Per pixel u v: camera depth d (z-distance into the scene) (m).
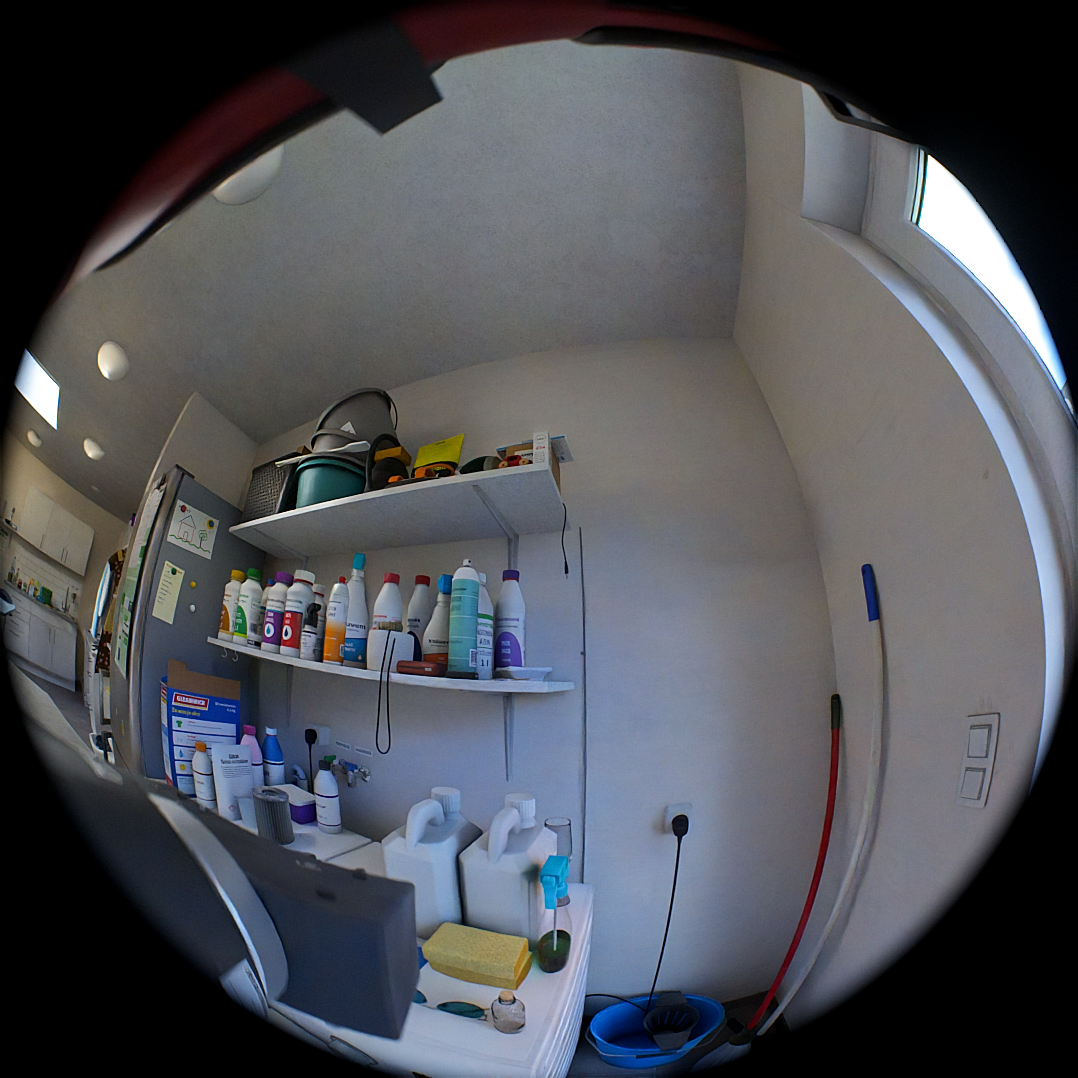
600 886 0.584
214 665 0.820
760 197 0.497
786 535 0.817
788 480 0.868
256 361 1.097
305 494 0.865
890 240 0.254
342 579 0.761
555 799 0.713
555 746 0.768
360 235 0.724
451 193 0.650
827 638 0.688
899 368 0.328
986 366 0.158
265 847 0.062
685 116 0.353
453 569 1.008
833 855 0.389
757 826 0.554
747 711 0.688
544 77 0.286
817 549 0.777
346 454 0.924
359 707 0.911
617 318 1.118
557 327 1.171
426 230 0.762
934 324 0.220
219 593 0.904
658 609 0.839
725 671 0.741
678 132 0.414
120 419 0.993
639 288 0.985
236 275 0.674
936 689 0.269
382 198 0.618
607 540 0.936
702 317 1.061
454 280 0.960
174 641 0.666
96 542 1.828
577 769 0.734
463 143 0.490
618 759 0.723
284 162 0.358
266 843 0.066
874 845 0.265
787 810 0.545
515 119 0.427
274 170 0.355
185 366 0.944
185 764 0.451
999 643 0.136
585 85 0.308
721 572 0.832
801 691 0.663
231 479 1.446
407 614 0.989
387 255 0.823
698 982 0.318
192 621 0.762
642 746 0.723
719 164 0.482
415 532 0.976
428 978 0.185
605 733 0.756
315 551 1.123
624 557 0.908
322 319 1.006
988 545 0.180
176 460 1.050
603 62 0.220
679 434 1.005
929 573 0.330
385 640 0.661
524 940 0.272
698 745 0.690
